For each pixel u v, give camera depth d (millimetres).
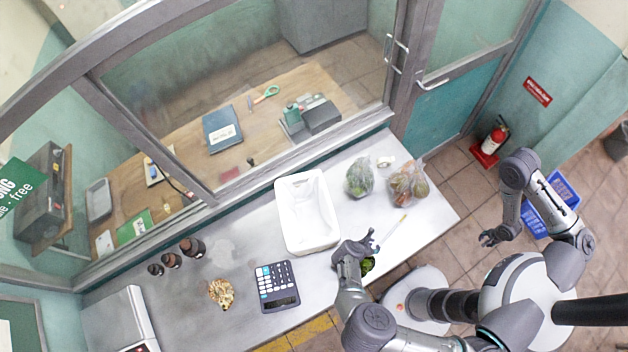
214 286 826
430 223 866
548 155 1326
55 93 327
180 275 866
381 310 441
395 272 1607
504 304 429
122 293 771
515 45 1111
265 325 776
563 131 1157
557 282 396
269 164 920
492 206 1711
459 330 1396
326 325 1508
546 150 1327
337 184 962
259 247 889
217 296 811
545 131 1320
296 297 783
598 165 1719
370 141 1027
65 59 305
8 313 487
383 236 866
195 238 863
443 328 1204
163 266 885
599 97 869
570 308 327
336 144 966
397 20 654
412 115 1178
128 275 877
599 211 1552
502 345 376
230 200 909
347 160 1000
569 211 457
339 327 1497
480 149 1825
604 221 1509
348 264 572
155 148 561
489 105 1662
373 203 919
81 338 740
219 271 864
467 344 389
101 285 865
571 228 443
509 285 442
